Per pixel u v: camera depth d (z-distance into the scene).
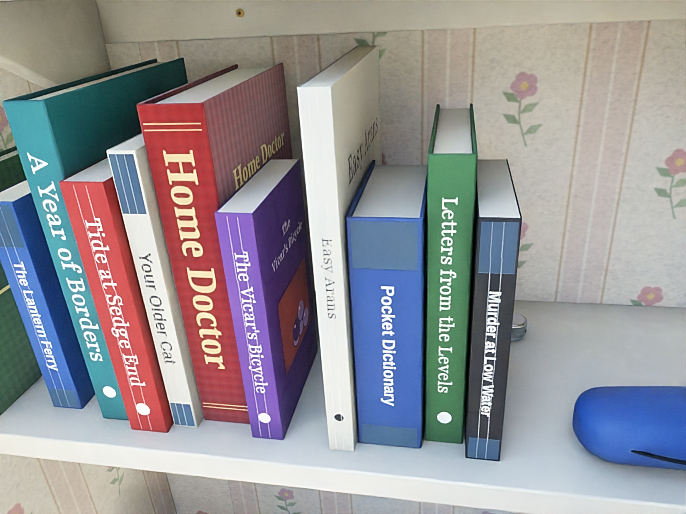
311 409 0.435
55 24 0.441
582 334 0.504
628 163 0.487
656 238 0.512
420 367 0.361
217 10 0.475
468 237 0.323
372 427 0.390
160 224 0.360
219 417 0.425
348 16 0.458
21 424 0.438
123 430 0.426
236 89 0.365
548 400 0.429
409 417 0.381
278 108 0.452
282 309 0.393
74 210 0.346
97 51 0.494
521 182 0.512
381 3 0.449
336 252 0.325
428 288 0.343
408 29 0.454
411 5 0.446
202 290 0.374
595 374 0.454
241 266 0.346
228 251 0.343
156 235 0.356
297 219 0.425
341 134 0.313
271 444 0.404
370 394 0.378
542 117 0.484
